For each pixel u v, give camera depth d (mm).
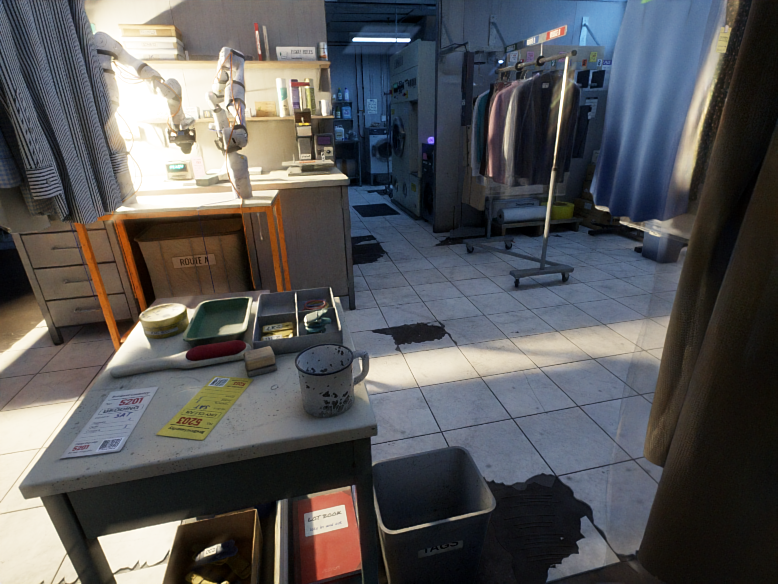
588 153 4857
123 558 1275
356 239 4654
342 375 600
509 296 3055
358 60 8039
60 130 953
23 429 1838
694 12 1199
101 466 540
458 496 1265
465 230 4543
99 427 609
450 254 4034
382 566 1232
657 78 1342
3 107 870
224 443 573
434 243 4404
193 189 2366
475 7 4013
